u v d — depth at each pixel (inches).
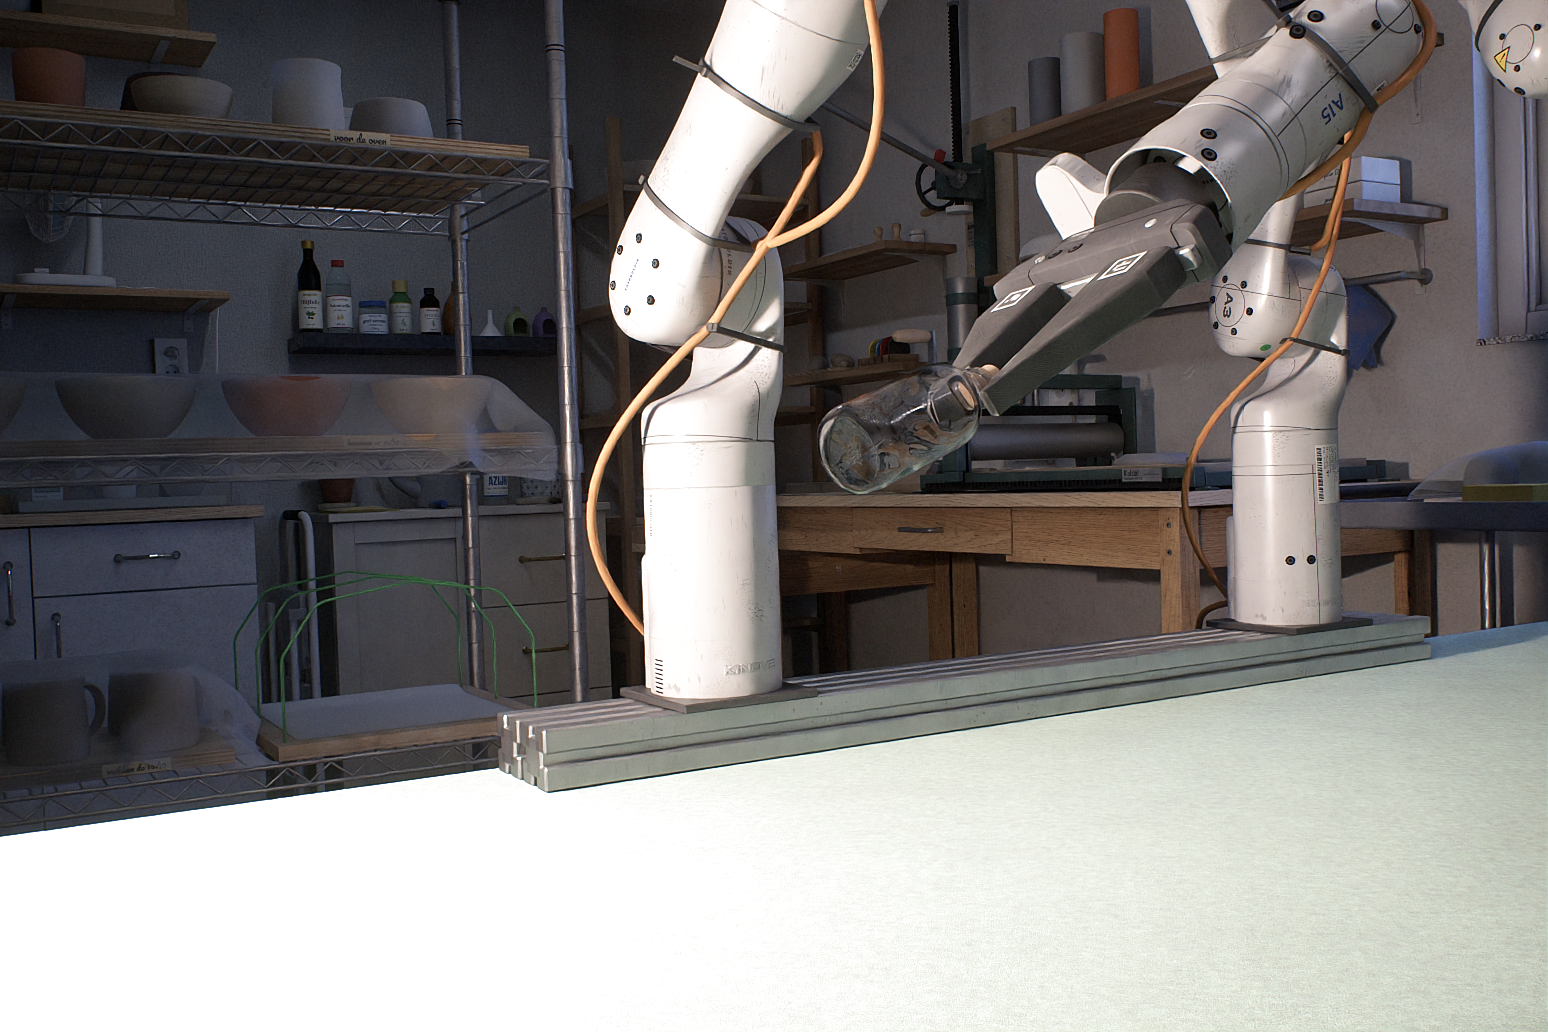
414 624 149.77
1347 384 111.46
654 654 38.57
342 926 24.97
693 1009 20.50
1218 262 25.17
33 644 129.38
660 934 23.94
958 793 33.60
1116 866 27.03
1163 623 92.62
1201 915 23.93
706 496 37.44
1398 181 103.20
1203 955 21.99
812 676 42.68
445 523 151.06
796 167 179.72
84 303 143.10
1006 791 33.63
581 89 175.56
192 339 153.01
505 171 77.22
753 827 31.03
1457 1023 18.99
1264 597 49.91
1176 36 124.86
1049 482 104.09
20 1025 20.72
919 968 21.87
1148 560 93.95
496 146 73.75
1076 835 29.41
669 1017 20.23
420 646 150.12
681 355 37.20
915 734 40.75
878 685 40.42
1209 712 43.21
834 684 40.91
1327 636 49.74
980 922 23.98
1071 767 36.05
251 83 155.84
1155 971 21.37
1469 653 53.83
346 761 145.98
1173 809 31.31
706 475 37.42
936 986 21.08
